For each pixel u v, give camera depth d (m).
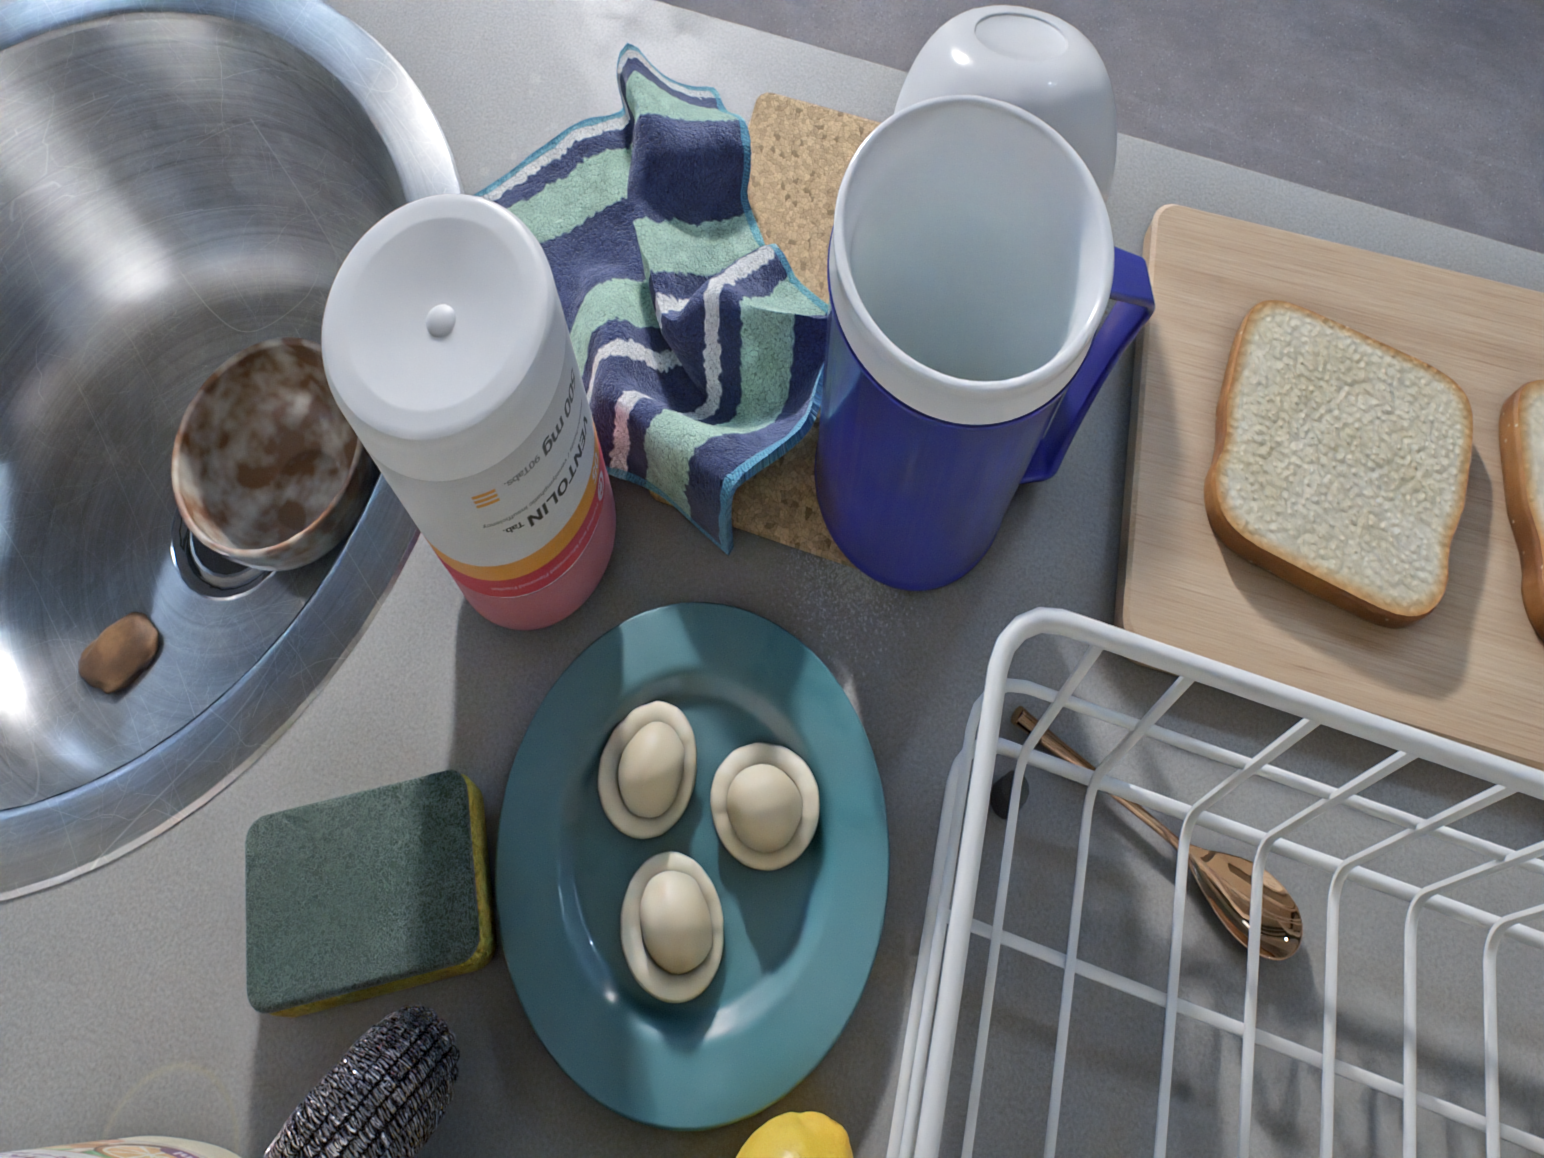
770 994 0.362
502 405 0.288
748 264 0.454
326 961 0.352
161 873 0.393
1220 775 0.397
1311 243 0.463
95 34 0.554
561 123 0.518
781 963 0.369
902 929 0.380
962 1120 0.358
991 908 0.382
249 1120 0.363
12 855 0.395
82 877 0.393
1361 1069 0.342
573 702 0.397
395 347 0.298
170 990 0.378
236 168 0.629
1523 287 0.471
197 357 0.666
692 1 1.779
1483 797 0.286
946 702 0.409
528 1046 0.369
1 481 0.618
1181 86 1.688
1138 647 0.285
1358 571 0.395
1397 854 0.385
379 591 0.430
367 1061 0.306
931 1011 0.300
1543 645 0.396
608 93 0.524
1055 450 0.422
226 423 0.609
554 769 0.389
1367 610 0.393
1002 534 0.434
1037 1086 0.361
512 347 0.294
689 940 0.355
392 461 0.296
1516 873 0.382
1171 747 0.401
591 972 0.366
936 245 0.378
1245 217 0.488
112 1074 0.369
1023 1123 0.357
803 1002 0.358
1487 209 1.589
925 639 0.419
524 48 0.536
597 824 0.388
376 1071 0.303
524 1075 0.366
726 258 0.472
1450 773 0.395
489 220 0.310
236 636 0.601
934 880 0.362
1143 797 0.370
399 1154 0.304
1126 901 0.382
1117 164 0.501
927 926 0.357
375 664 0.420
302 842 0.366
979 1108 0.359
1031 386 0.294
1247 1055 0.341
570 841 0.385
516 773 0.388
